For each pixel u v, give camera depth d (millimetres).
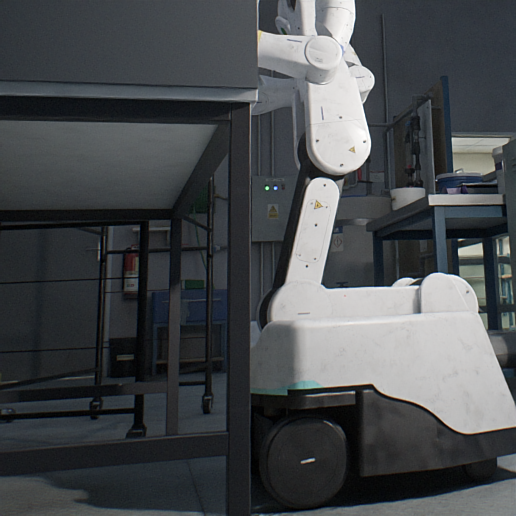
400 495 1948
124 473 2414
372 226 4105
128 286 7335
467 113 8701
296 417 1879
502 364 3325
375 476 2193
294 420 1869
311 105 2222
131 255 7406
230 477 1356
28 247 7431
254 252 7809
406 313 2160
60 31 1437
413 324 2025
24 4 1430
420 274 5339
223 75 1499
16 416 2788
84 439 3201
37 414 2792
